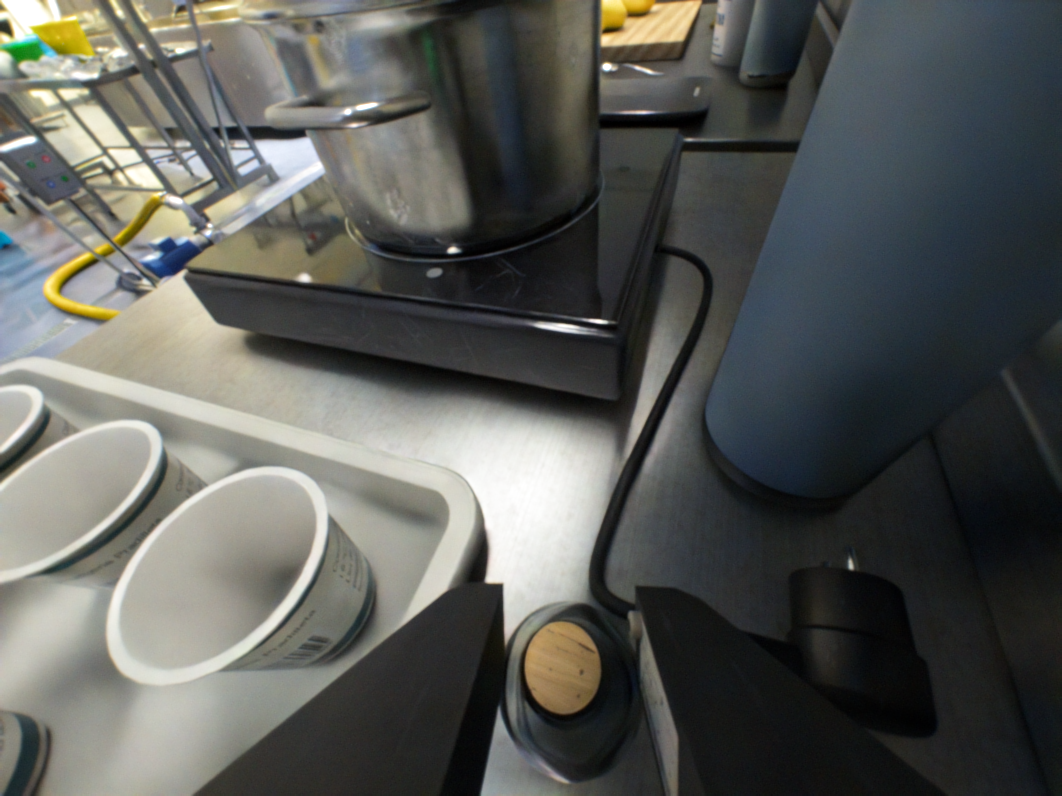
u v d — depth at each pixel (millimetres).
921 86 80
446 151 208
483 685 80
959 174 82
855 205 99
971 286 93
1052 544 139
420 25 171
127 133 2389
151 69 2369
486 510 210
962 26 72
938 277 95
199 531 154
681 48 757
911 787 53
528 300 217
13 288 2454
